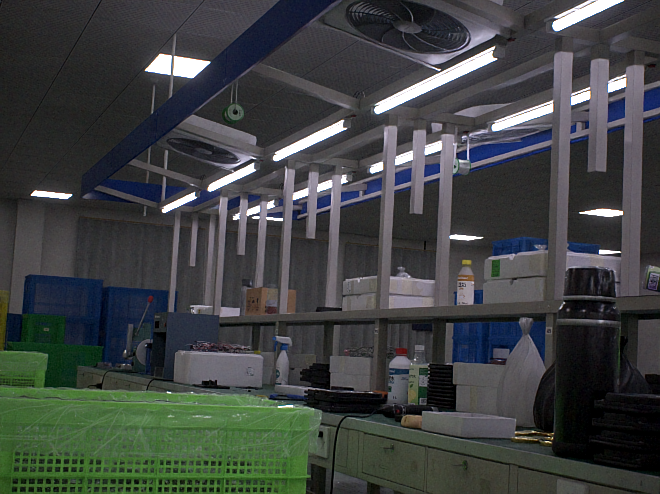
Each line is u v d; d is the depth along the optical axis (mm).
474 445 2187
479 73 8149
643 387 2413
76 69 8679
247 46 3765
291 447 2432
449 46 3326
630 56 3207
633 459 1789
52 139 11759
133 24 7376
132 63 8401
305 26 3218
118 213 17672
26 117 10665
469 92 3869
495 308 3294
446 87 8618
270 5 6815
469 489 2198
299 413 2445
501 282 3284
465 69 3384
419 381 3579
